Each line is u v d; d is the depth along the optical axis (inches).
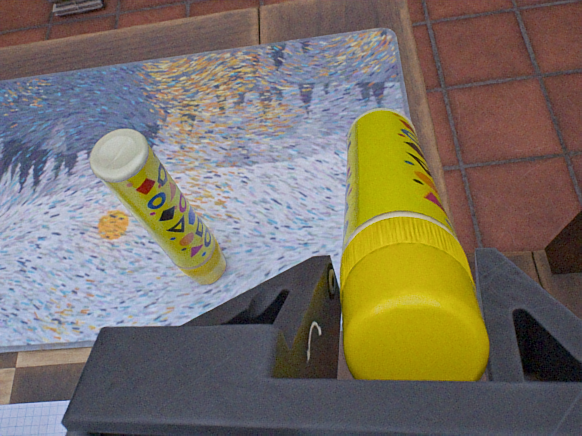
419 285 4.12
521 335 4.59
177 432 3.30
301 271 4.99
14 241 16.29
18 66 19.84
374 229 5.07
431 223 5.07
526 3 54.37
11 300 15.39
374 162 6.73
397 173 6.22
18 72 19.70
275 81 17.43
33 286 15.48
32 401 14.02
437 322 4.04
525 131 47.87
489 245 43.74
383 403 3.02
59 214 16.47
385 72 16.86
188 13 61.83
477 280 4.94
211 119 17.16
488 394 2.92
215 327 3.66
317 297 4.63
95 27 63.36
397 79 16.66
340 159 15.70
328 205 15.09
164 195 11.04
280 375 3.49
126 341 3.75
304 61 17.61
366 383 3.13
